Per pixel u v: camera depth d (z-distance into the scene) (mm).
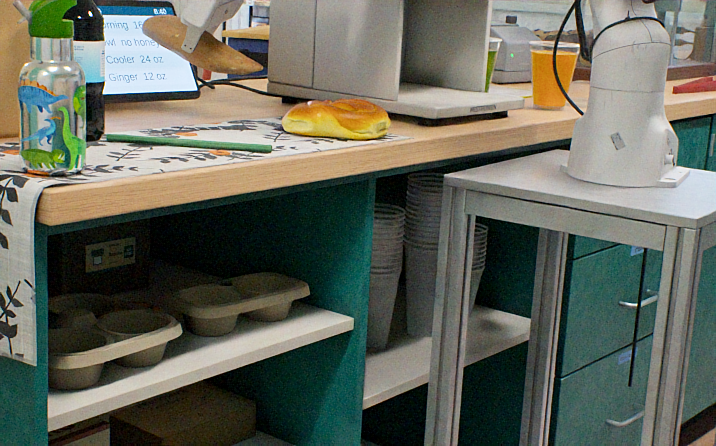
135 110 1776
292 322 1638
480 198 1670
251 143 1517
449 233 1714
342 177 1569
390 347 1976
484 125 1834
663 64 1667
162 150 1421
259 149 1443
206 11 1577
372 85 1833
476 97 1924
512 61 2514
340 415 1722
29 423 1241
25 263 1179
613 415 2416
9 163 1269
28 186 1174
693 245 1492
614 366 2372
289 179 1437
